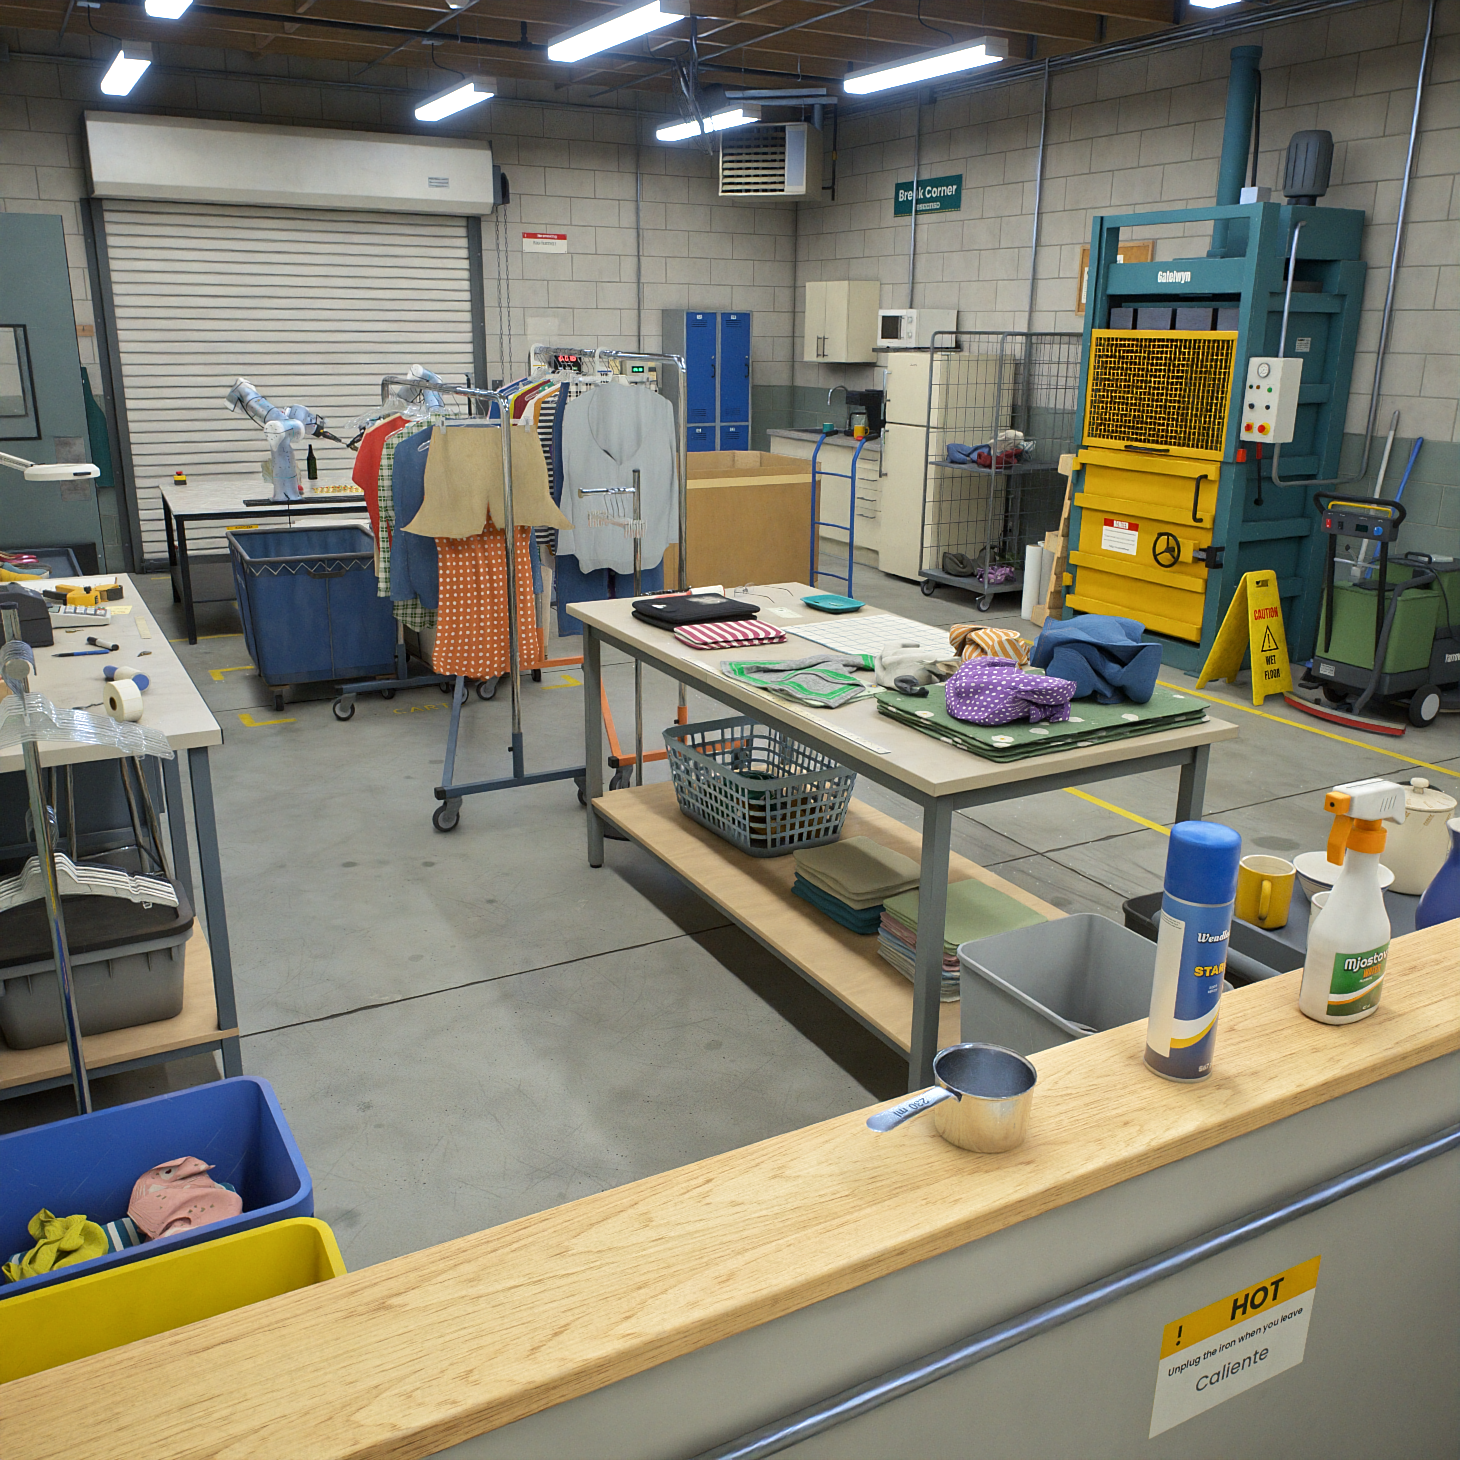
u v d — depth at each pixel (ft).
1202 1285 3.720
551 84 32.228
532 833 15.296
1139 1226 3.502
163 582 29.474
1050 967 9.008
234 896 13.540
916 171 31.428
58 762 8.696
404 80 30.605
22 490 18.002
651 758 16.512
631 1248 2.962
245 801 16.200
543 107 32.289
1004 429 29.033
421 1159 9.337
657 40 26.992
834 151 33.126
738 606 12.768
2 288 17.293
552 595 27.956
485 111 31.650
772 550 25.447
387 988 11.716
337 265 30.829
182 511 23.208
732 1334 2.811
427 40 25.463
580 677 22.019
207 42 27.237
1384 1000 4.098
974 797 8.841
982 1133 3.294
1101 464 23.810
